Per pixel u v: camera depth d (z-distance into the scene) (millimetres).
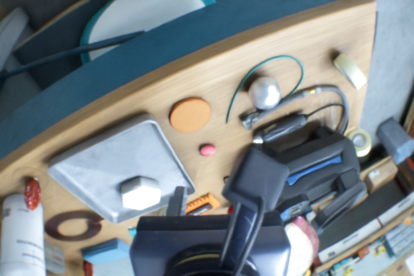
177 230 196
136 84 328
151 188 425
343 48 364
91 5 691
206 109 364
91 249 560
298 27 316
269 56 339
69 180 379
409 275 2099
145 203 449
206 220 206
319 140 454
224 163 482
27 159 329
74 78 400
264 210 127
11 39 681
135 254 171
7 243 306
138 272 176
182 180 475
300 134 493
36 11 842
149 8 646
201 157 449
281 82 380
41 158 338
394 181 2766
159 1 643
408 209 2099
